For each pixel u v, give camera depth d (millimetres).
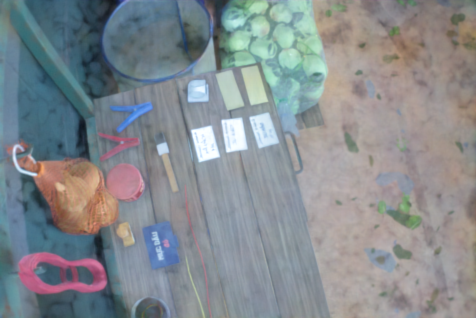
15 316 447
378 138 1897
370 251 1742
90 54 1475
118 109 1111
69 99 1014
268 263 1008
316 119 1869
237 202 1052
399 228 1772
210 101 1133
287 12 1591
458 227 1771
